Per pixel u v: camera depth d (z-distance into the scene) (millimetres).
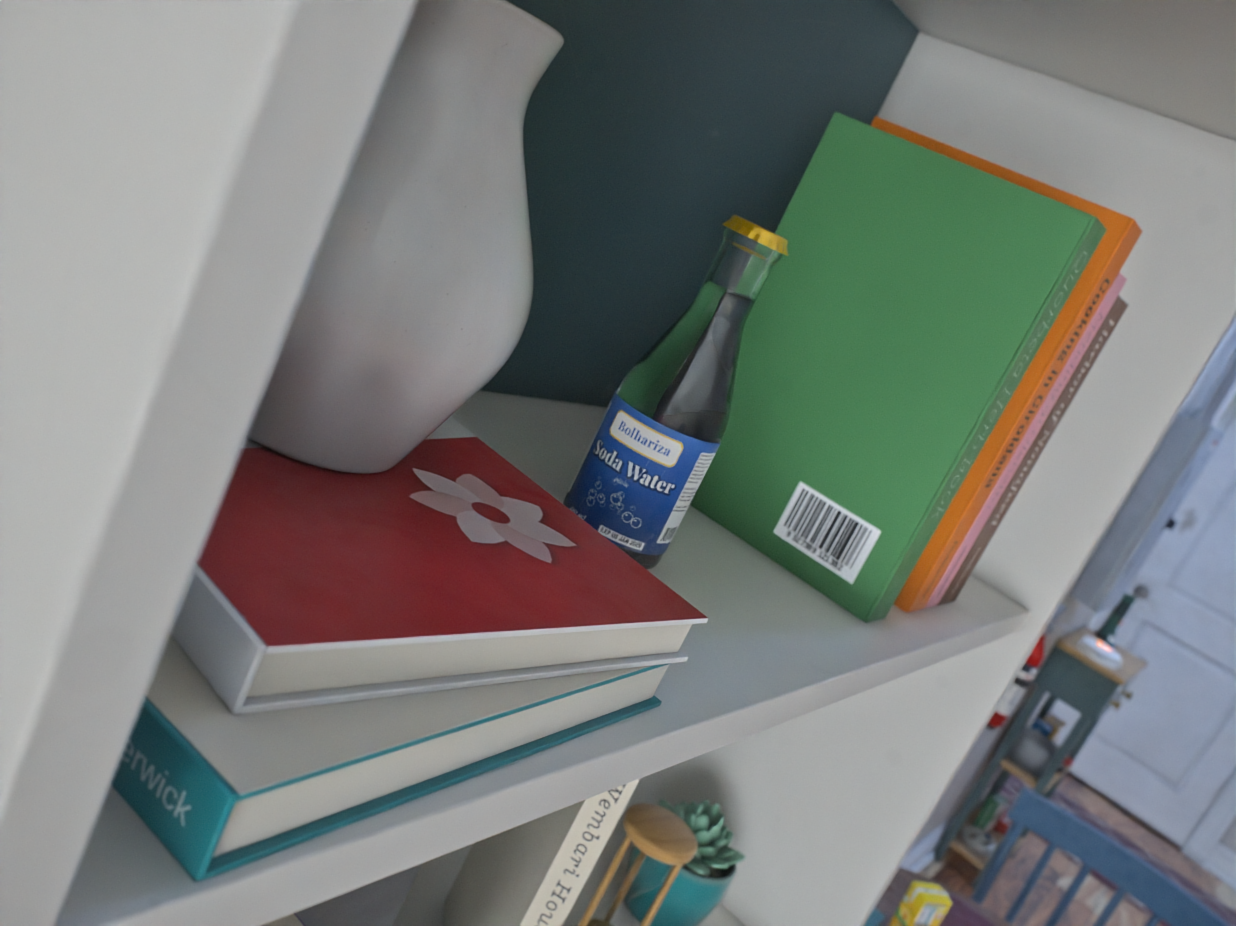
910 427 597
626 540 504
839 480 618
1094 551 3244
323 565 289
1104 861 2175
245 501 304
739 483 652
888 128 682
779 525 637
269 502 310
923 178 599
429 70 319
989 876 2238
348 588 284
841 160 625
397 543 323
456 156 321
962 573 721
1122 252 620
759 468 646
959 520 649
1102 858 2176
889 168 609
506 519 383
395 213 311
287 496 319
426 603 296
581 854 608
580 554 384
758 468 646
